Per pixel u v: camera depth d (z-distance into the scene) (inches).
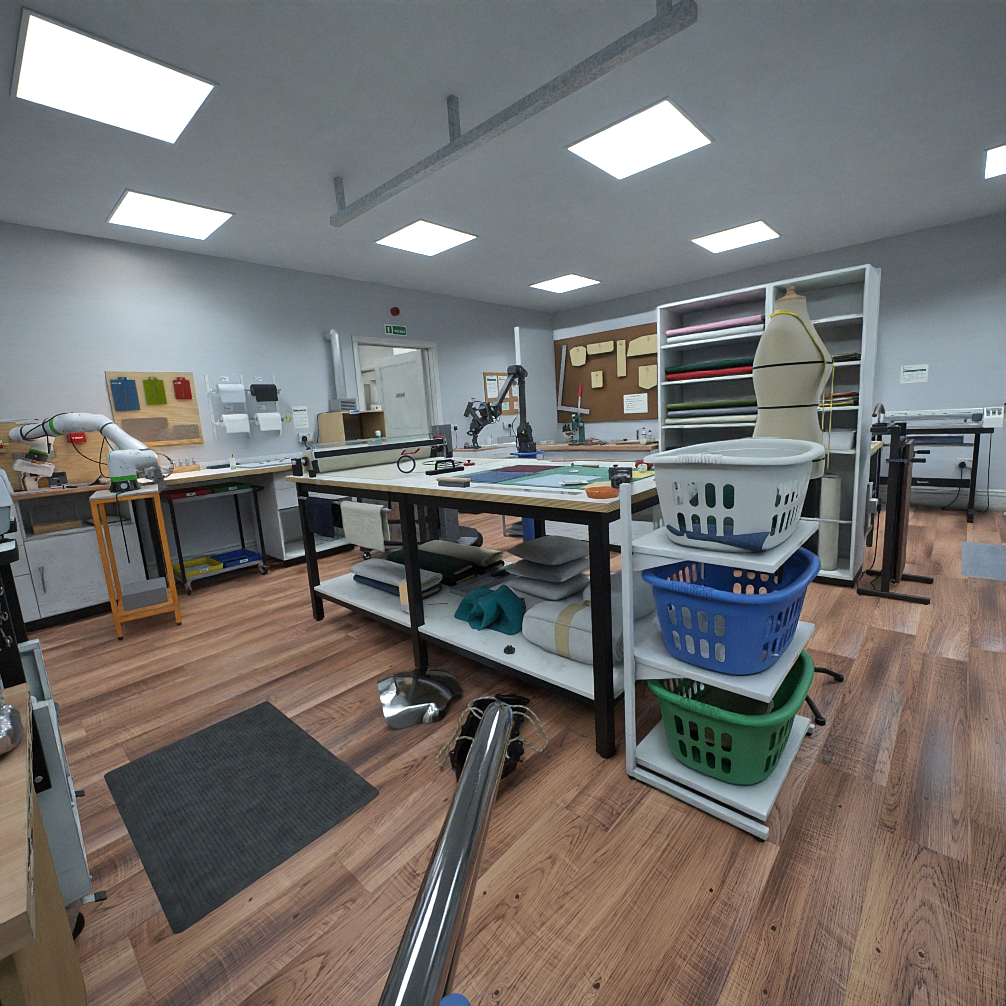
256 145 104.08
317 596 122.02
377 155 111.27
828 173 134.83
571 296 264.13
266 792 65.82
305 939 46.72
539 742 72.65
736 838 54.56
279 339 186.15
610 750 68.11
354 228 152.38
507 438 263.15
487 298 256.35
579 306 291.43
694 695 74.07
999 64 92.42
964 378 187.00
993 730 68.67
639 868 51.79
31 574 125.33
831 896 47.51
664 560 57.27
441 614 99.22
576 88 76.85
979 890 47.04
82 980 42.68
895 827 54.53
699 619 67.56
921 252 189.21
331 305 200.36
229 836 59.06
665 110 100.35
